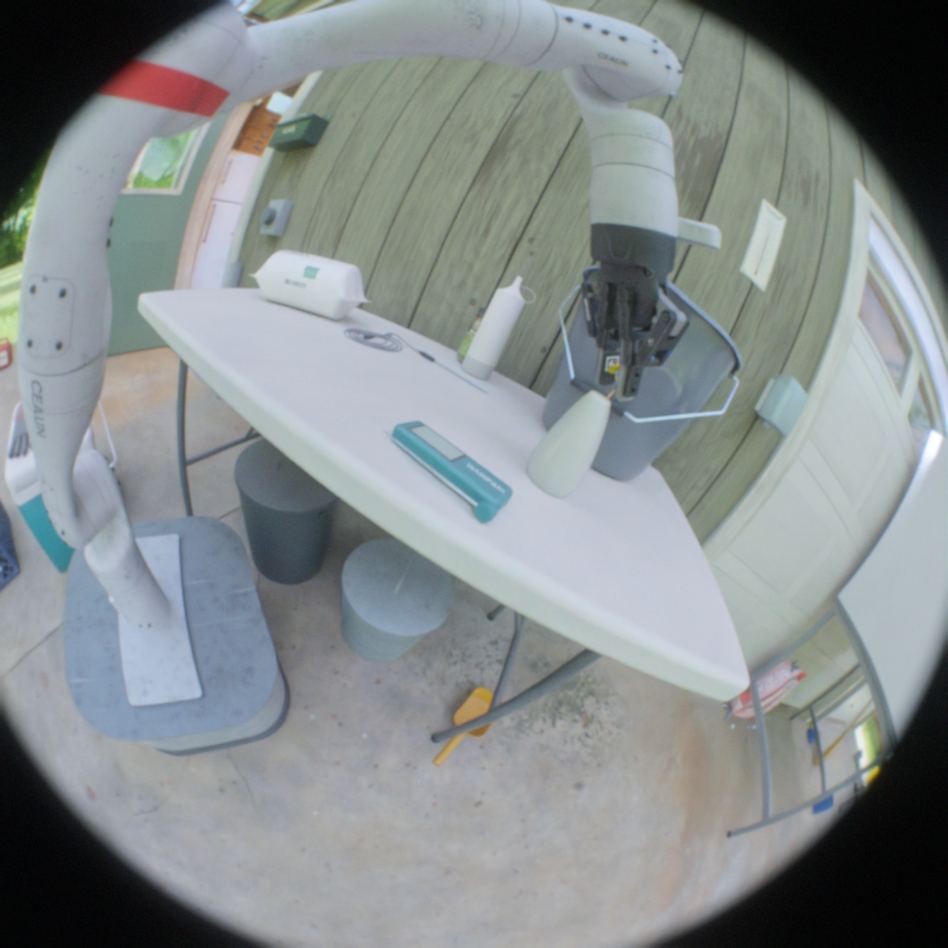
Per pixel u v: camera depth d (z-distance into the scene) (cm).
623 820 37.2
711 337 26.5
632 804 42.5
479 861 26.9
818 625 54.5
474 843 31.9
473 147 53.9
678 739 66.2
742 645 86.4
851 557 48.9
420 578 69.6
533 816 40.7
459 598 102.1
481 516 21.5
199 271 146.2
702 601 24.7
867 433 36.9
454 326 78.5
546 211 57.2
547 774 53.5
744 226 35.9
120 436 76.8
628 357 22.1
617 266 19.4
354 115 55.3
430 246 71.4
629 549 27.7
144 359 123.1
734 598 83.4
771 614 76.3
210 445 104.8
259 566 73.7
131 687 17.6
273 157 70.7
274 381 26.4
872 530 39.5
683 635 19.0
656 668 18.1
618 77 6.2
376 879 17.5
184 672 26.4
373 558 68.9
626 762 58.1
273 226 79.7
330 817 29.7
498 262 67.4
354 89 48.3
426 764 50.3
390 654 67.2
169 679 23.7
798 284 33.8
